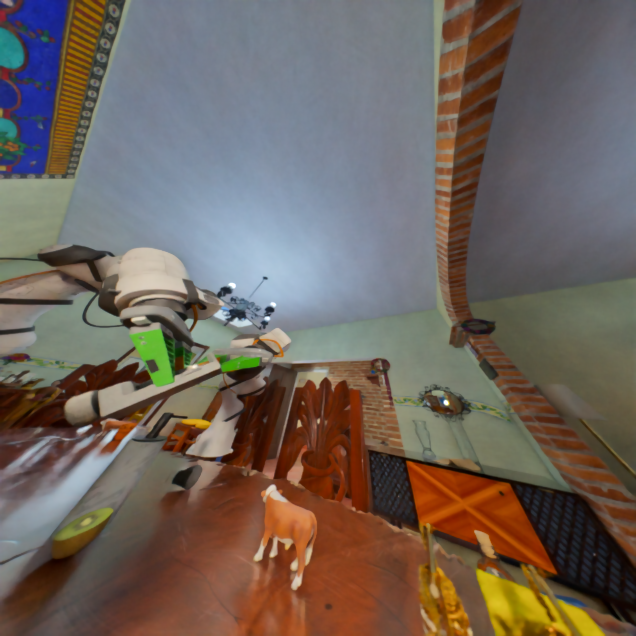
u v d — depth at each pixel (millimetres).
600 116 930
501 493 993
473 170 960
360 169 1232
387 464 1322
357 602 202
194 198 1528
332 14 757
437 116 918
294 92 956
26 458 466
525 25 739
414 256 1855
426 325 2532
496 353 1457
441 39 712
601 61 793
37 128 1005
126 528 272
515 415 1385
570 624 86
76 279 439
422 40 790
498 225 1485
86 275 429
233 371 434
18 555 214
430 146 1094
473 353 1672
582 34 744
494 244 1644
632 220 1354
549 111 931
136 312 158
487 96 724
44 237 1959
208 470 513
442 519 1028
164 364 159
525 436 1350
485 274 1983
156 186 1468
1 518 265
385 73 875
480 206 1369
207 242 1955
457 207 1139
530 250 1664
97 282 451
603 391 1348
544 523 889
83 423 127
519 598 128
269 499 290
